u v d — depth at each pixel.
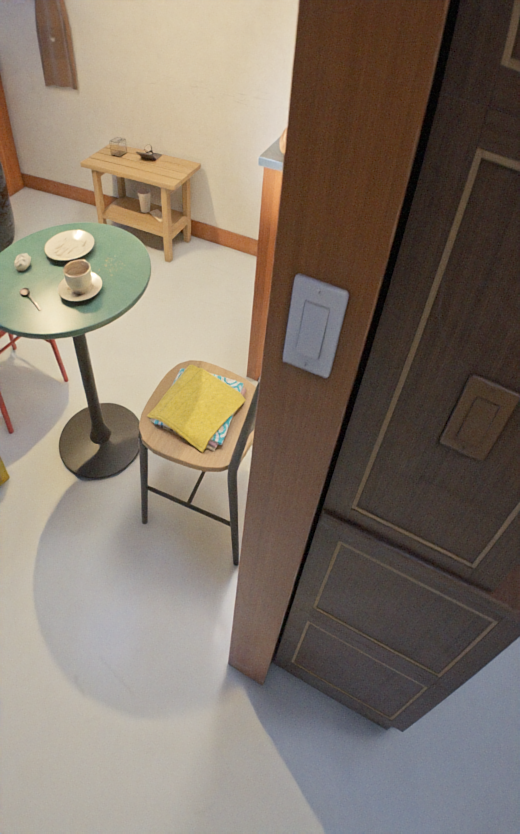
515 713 1.407
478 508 0.695
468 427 0.613
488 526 0.705
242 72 2.322
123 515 1.852
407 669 1.082
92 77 2.753
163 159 2.770
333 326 0.561
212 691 1.474
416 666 1.054
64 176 3.366
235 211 2.855
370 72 0.385
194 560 1.740
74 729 1.403
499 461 0.627
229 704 1.452
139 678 1.496
